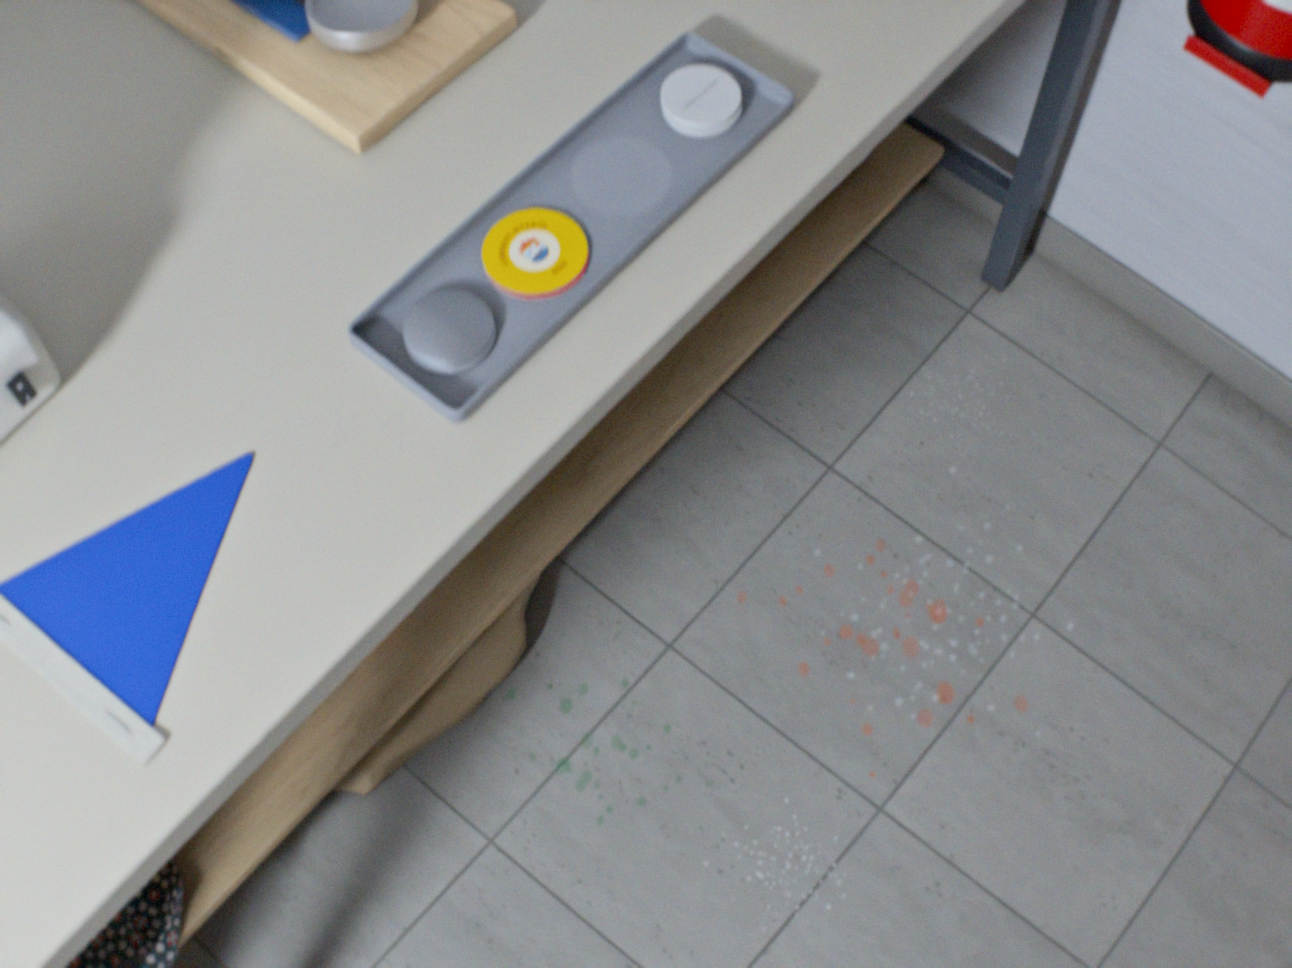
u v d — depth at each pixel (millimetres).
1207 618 1715
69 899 784
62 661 846
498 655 1626
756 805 1621
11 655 850
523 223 982
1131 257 1839
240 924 1559
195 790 814
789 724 1663
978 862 1589
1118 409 1845
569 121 1029
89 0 1097
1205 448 1820
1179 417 1840
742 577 1744
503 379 924
